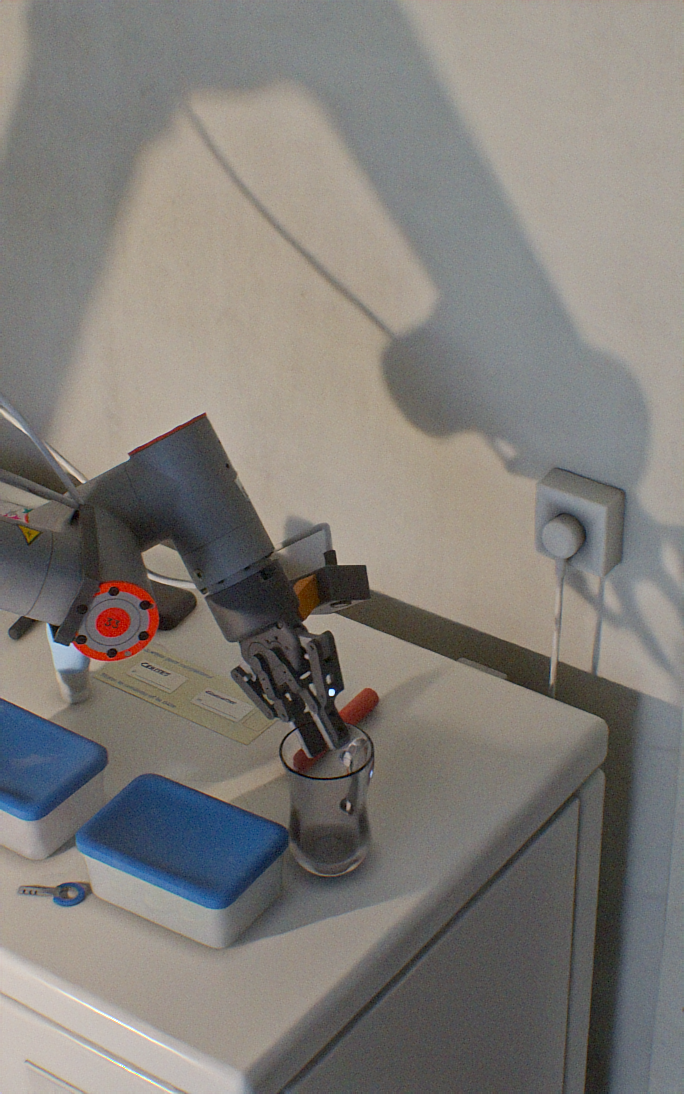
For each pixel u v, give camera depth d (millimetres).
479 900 2160
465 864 2115
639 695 2357
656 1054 2577
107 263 2531
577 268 2155
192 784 2214
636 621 2314
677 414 2164
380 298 2318
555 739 2260
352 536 2500
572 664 2393
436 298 2275
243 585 2040
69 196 2518
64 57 2424
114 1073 1999
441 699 2319
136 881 2066
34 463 2767
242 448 2539
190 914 2035
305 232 2337
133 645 1971
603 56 2026
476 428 2323
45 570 1927
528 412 2272
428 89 2160
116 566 1955
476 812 2171
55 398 2689
